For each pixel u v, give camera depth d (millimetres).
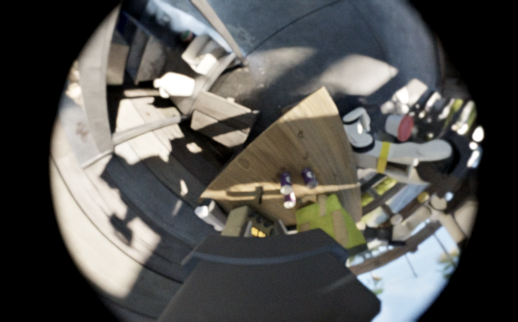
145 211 218
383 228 240
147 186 273
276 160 262
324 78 619
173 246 239
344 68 520
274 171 281
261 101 801
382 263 308
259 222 357
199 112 476
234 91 756
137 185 230
